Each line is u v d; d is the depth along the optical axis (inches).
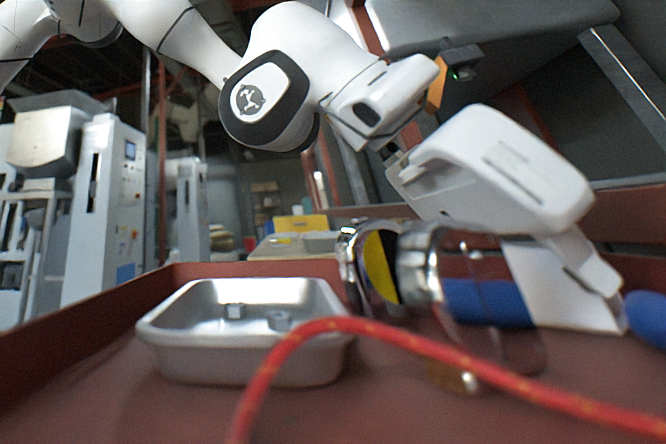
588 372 5.60
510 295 6.46
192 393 6.24
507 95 54.52
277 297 11.40
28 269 99.07
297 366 6.12
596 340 6.79
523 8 36.13
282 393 6.04
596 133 40.58
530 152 7.34
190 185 184.70
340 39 12.83
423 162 9.25
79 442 4.92
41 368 6.44
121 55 450.38
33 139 102.83
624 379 5.22
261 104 12.69
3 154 130.37
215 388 6.38
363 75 11.59
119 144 105.54
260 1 311.30
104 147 101.17
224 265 13.71
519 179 7.10
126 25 19.71
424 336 6.17
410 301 6.43
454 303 5.96
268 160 414.16
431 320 6.03
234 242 376.69
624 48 32.26
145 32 18.57
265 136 12.60
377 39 33.12
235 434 4.31
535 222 6.99
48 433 5.17
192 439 4.88
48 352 6.70
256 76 13.21
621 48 32.34
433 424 4.76
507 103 54.85
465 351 5.58
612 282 6.90
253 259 37.14
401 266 6.84
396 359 7.03
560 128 46.09
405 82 9.47
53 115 105.41
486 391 5.30
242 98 13.24
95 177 102.62
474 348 5.62
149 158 203.14
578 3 34.55
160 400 6.05
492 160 7.51
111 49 432.56
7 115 361.84
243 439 4.29
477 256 6.60
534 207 6.77
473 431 4.50
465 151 7.87
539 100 49.16
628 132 36.49
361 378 6.35
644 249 9.56
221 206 401.19
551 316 7.79
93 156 105.62
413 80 9.44
